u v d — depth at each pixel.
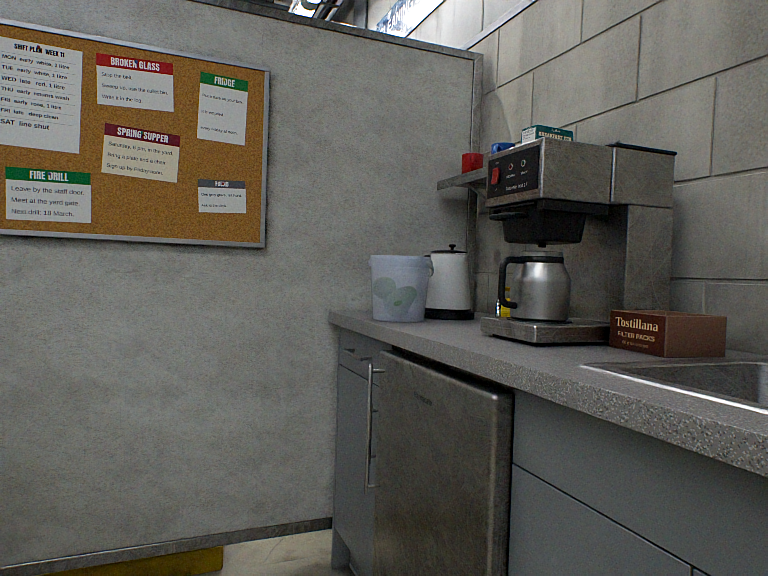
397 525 1.314
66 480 1.649
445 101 2.081
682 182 1.326
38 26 1.562
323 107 1.903
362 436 1.672
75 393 1.649
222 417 1.812
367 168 1.972
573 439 0.820
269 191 1.843
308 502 1.934
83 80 1.611
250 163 1.798
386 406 1.396
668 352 1.031
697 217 1.283
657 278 1.230
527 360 0.933
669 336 1.030
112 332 1.680
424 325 1.496
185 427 1.770
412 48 2.022
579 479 0.807
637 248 1.205
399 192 2.023
